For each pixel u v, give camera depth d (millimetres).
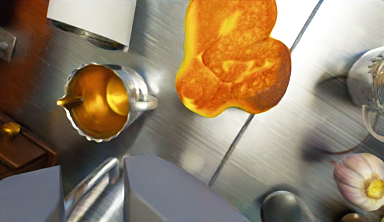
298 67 249
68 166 313
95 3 185
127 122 212
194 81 218
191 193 51
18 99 304
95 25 189
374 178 193
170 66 268
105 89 280
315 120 257
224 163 282
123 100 282
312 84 251
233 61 212
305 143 264
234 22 200
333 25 237
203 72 214
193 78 216
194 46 206
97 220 212
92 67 207
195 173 289
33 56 289
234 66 212
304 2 237
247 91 220
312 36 242
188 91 221
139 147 293
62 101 213
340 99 250
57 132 305
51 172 59
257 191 282
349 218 257
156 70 271
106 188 253
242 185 284
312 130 260
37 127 308
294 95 255
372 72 200
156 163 68
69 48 281
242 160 278
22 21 282
